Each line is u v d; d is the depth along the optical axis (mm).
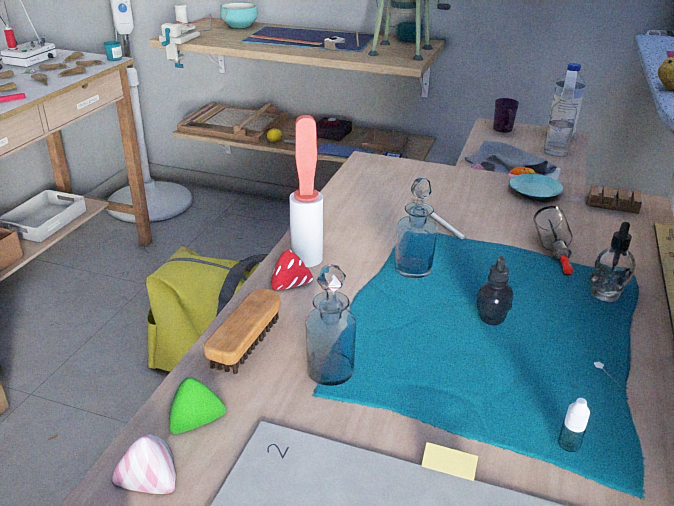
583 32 2215
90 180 2842
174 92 2876
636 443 645
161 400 686
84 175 2798
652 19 2129
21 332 2111
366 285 876
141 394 1878
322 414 673
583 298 858
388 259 934
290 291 863
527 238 994
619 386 715
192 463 616
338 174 1184
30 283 2352
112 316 2192
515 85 2376
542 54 2293
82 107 2079
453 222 1034
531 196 1096
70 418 1793
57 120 1983
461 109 2487
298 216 875
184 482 597
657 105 1443
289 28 2484
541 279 896
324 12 2477
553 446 640
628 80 2243
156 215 2762
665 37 1948
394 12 2130
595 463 623
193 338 1878
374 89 2562
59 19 2492
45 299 2269
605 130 2350
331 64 2131
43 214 2437
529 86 2362
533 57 2308
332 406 683
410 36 2314
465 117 2497
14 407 1825
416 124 2576
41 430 1754
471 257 942
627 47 2193
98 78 2093
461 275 901
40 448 1701
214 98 2823
